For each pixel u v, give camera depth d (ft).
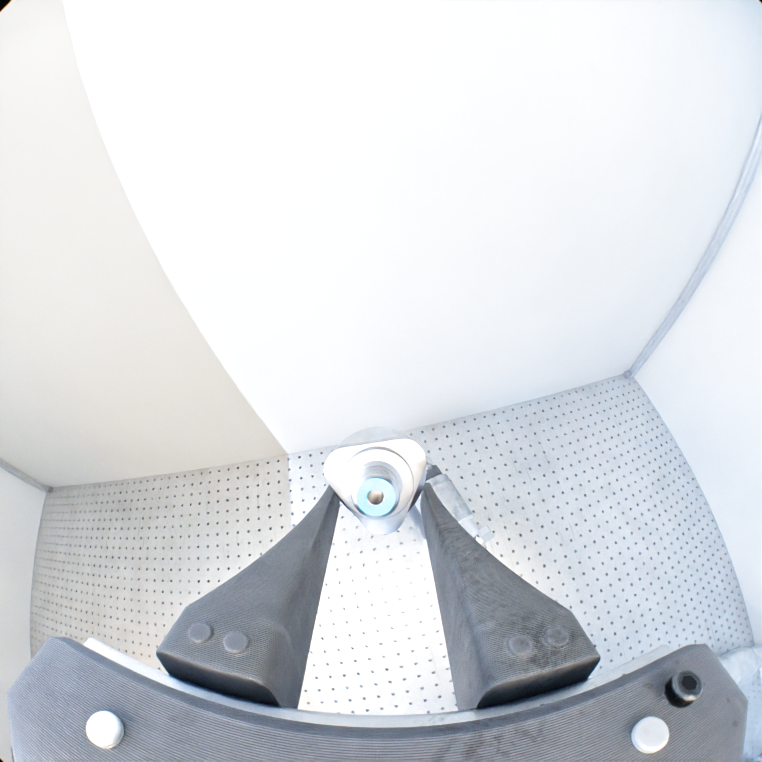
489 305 1.357
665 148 0.724
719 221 1.036
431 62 0.537
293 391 1.554
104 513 1.764
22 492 1.504
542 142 0.757
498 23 0.430
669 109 0.571
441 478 1.402
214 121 0.553
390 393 1.758
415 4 0.389
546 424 2.113
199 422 1.584
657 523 1.521
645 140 0.710
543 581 1.456
